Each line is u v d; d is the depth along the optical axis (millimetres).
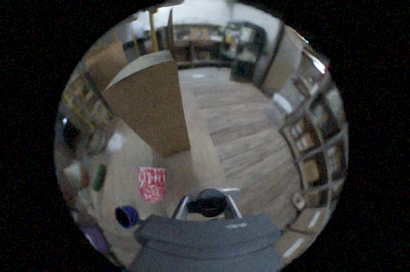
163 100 111
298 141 871
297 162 847
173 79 86
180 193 254
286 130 1036
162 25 578
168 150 267
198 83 1488
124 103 84
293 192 746
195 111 380
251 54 1183
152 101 107
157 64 62
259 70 1307
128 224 156
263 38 535
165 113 136
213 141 1017
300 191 729
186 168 286
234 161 933
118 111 87
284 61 788
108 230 378
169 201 241
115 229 447
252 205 740
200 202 89
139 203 226
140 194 178
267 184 828
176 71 77
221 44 1154
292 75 2070
